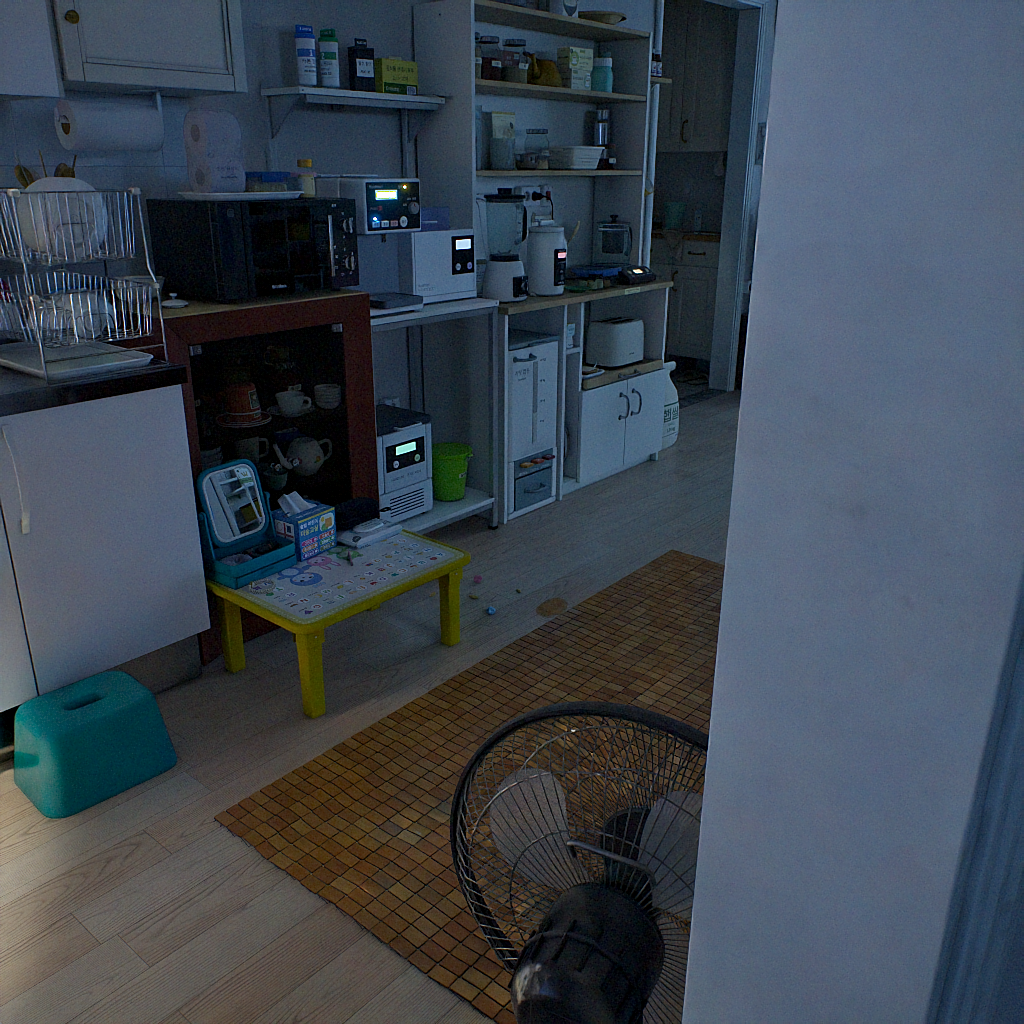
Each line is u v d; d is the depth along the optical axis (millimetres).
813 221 381
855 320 381
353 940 1646
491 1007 1510
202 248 2367
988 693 386
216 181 2299
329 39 2830
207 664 2547
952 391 364
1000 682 383
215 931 1664
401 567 2498
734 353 5596
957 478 371
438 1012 1507
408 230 2836
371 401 2782
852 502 402
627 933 826
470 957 1605
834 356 390
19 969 1583
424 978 1570
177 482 2229
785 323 400
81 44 2136
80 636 2130
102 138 2292
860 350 383
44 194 1944
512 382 3405
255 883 1775
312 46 2778
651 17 4234
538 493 3689
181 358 2292
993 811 427
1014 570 366
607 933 819
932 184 349
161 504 2210
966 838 411
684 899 834
